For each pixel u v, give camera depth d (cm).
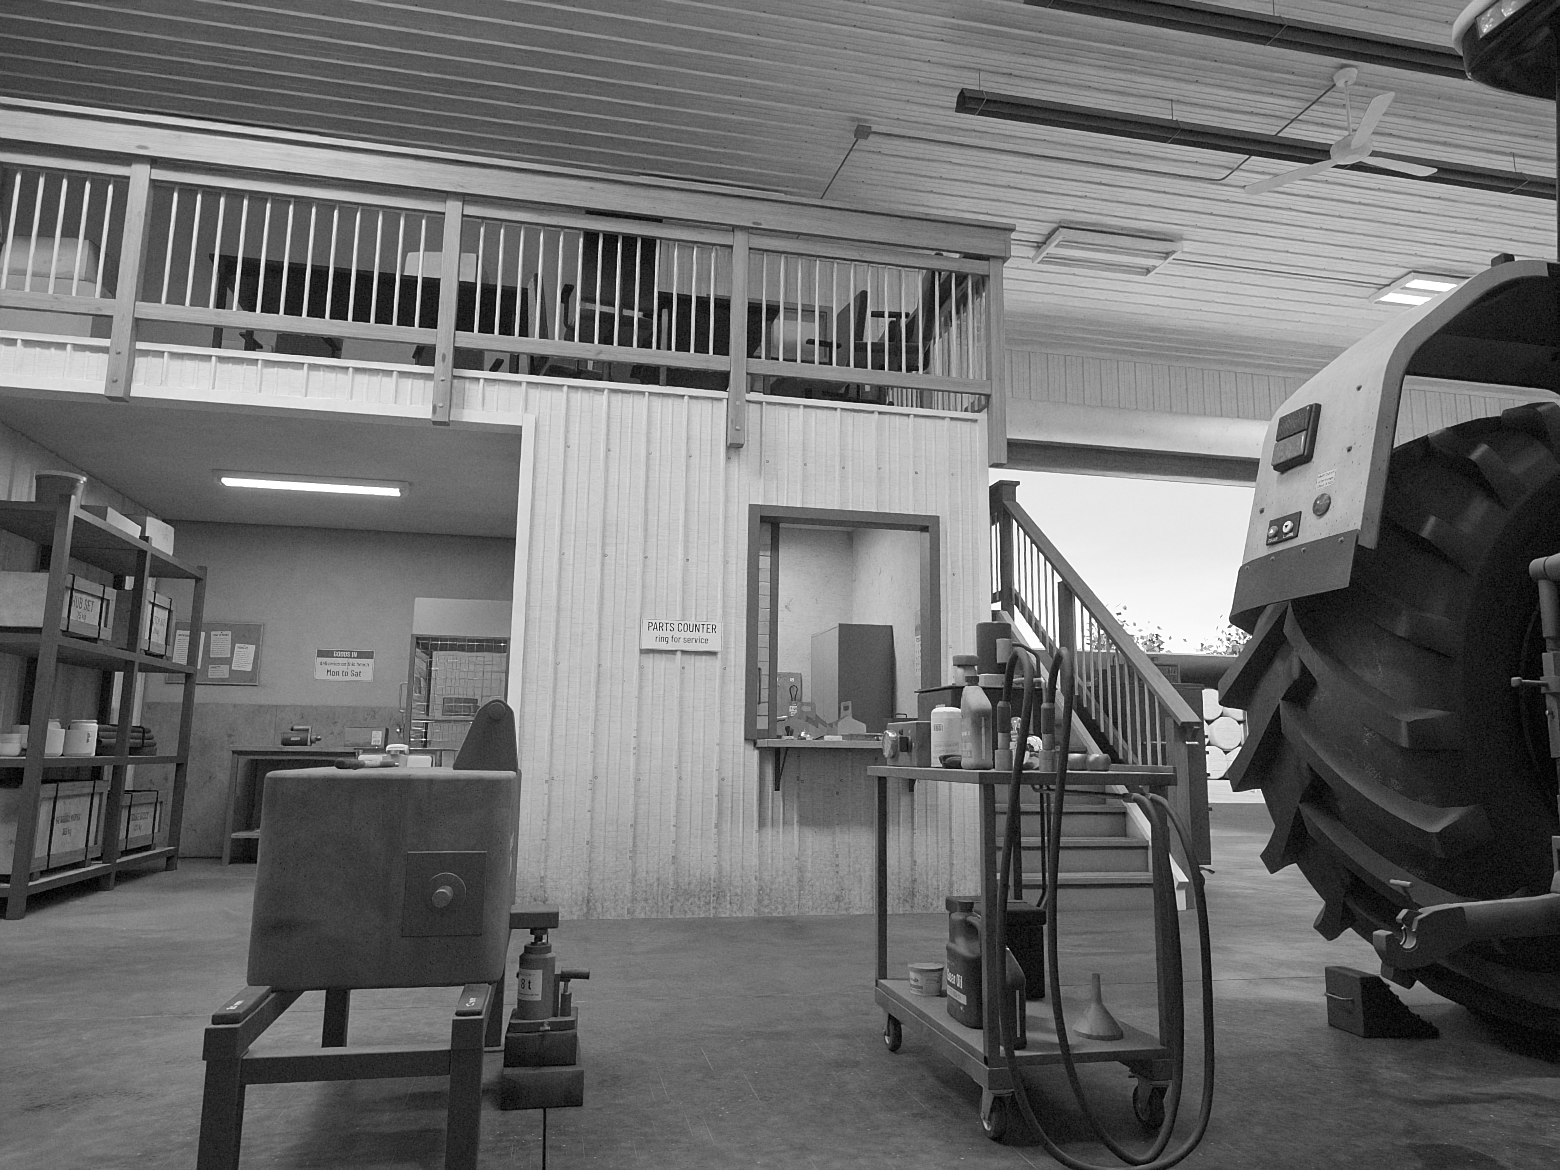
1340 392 333.3
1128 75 741.0
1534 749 368.6
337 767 261.9
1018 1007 245.7
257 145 562.9
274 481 711.6
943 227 642.7
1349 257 1007.5
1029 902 598.4
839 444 620.3
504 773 243.4
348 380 566.7
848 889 582.8
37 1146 229.9
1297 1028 346.5
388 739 865.6
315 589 872.6
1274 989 405.2
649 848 563.7
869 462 624.5
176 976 400.9
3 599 558.6
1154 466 1239.0
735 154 848.9
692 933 512.4
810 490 614.1
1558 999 300.4
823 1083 281.6
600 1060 299.7
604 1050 309.8
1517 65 376.5
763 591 615.2
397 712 870.3
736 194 614.5
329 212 923.0
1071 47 715.4
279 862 225.2
